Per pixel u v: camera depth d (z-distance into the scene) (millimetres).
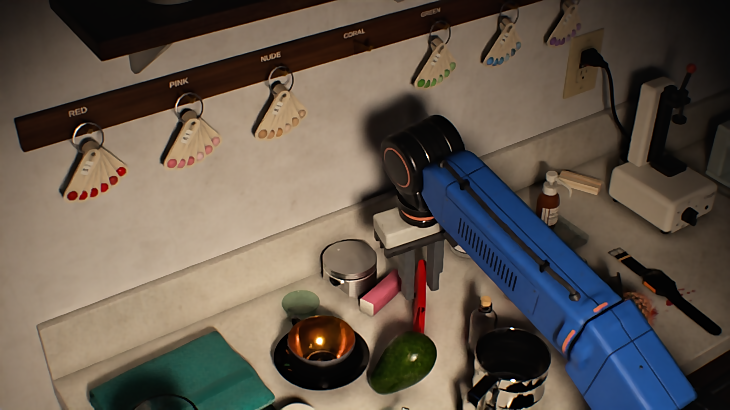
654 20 1757
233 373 1311
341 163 1482
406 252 1332
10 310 1268
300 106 1338
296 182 1448
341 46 1345
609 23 1686
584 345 1021
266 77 1297
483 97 1593
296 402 1320
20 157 1163
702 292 1516
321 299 1500
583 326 1025
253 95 1319
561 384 1349
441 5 1413
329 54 1340
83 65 1149
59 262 1274
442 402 1321
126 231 1312
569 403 1319
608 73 1643
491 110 1622
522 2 1509
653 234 1643
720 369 1536
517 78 1618
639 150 1664
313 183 1470
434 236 1318
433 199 1186
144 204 1307
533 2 1524
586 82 1725
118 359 1387
